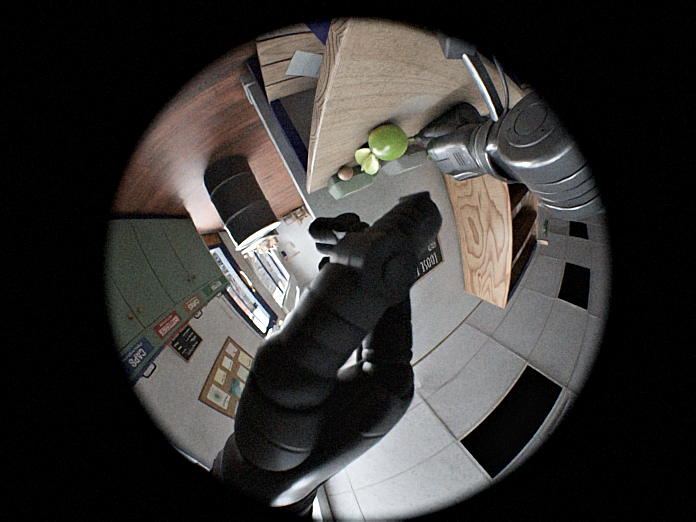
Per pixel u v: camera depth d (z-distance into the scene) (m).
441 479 0.446
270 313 2.701
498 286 0.722
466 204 0.680
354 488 0.577
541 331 1.013
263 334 2.068
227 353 1.164
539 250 1.878
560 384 0.444
